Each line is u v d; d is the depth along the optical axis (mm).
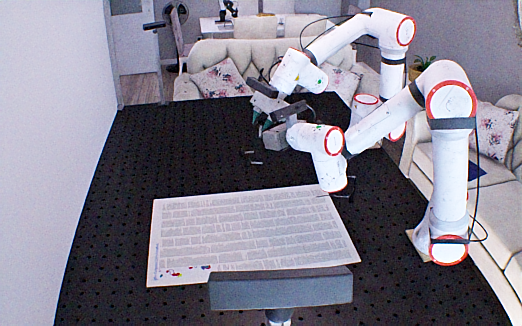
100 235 1197
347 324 924
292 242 1189
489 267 1904
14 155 804
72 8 1254
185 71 5225
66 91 1218
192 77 3104
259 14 4688
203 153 1642
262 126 1220
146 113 1988
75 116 1310
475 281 1010
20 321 679
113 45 1853
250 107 2042
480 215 1990
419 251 1127
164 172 1517
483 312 904
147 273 1069
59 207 1085
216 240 1195
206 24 4504
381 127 991
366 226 1248
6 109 764
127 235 1203
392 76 1372
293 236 1212
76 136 1311
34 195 908
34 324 754
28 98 899
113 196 1378
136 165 1559
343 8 5436
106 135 1757
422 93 901
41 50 982
